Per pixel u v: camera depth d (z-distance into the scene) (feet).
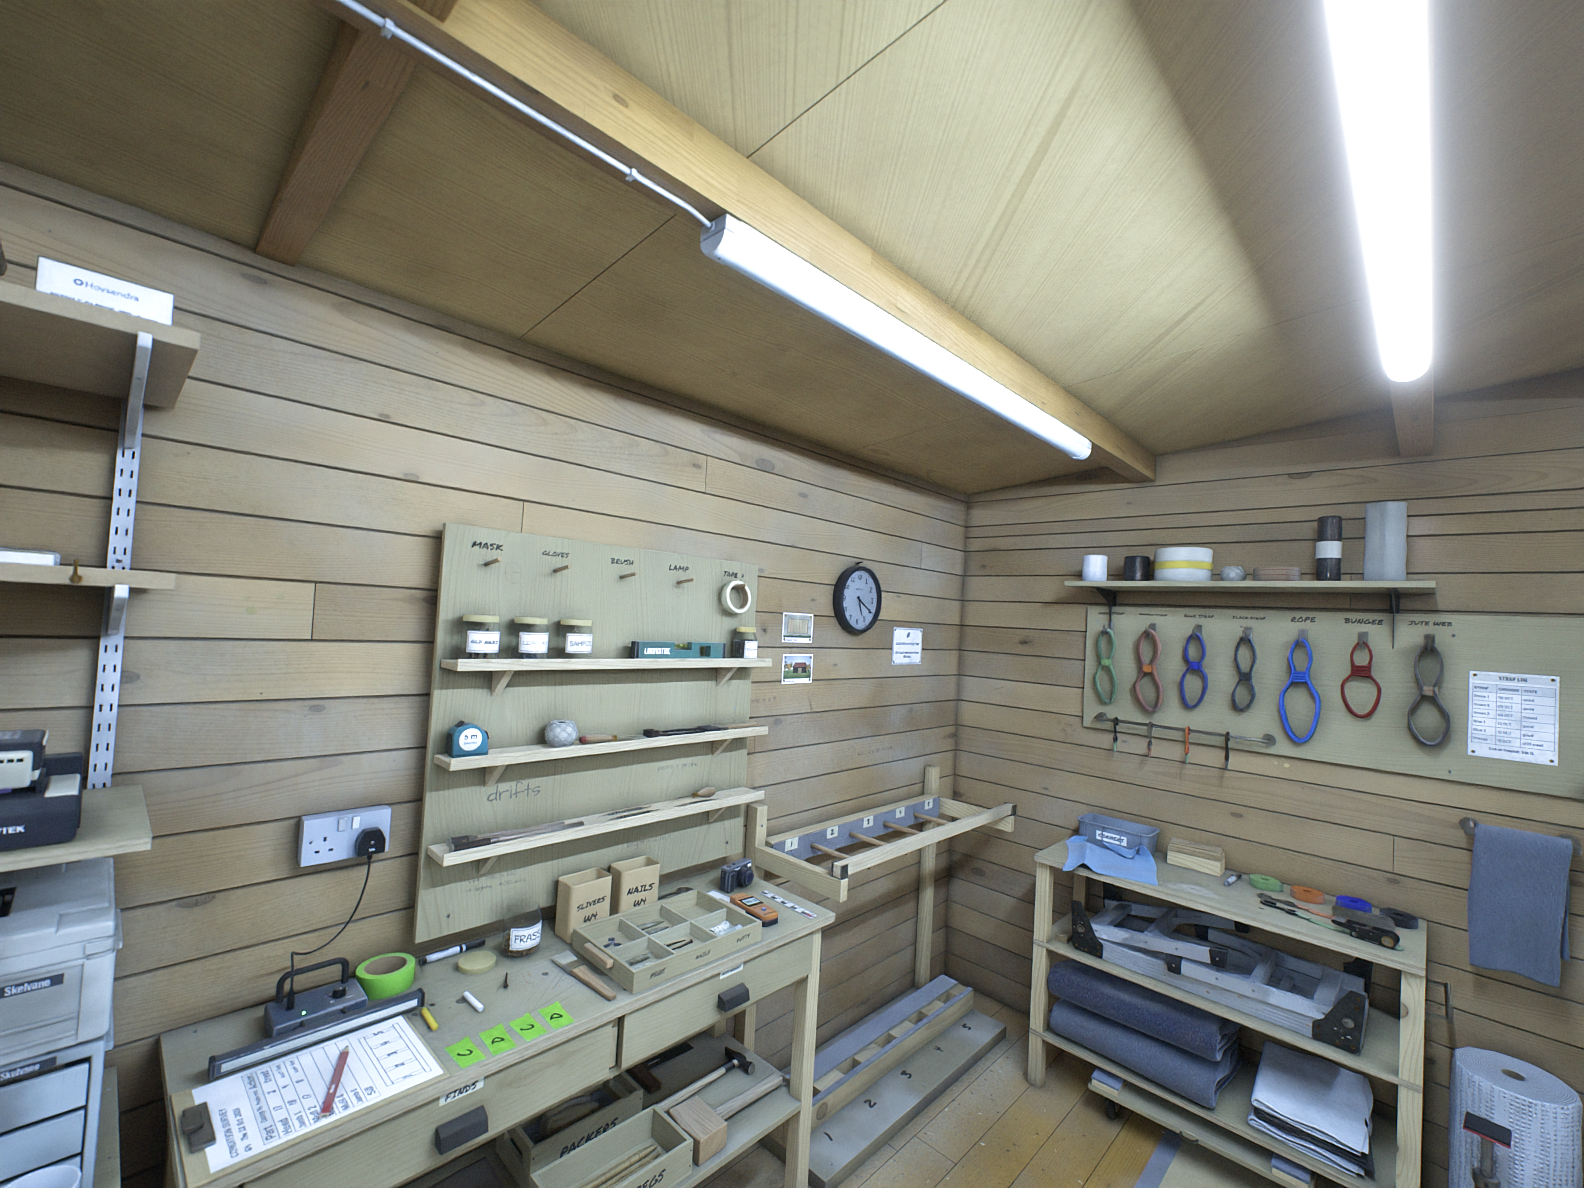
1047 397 6.004
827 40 2.738
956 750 10.029
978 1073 7.799
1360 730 6.812
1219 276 4.466
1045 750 9.099
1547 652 5.969
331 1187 3.221
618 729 5.641
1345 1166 5.825
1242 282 4.541
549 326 4.981
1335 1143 5.893
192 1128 3.054
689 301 4.671
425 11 2.296
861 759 8.395
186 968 3.856
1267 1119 6.223
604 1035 4.279
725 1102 5.669
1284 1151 6.046
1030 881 9.130
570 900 5.070
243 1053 3.495
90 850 2.773
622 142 2.859
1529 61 2.885
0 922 2.779
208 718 3.905
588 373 5.606
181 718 3.821
